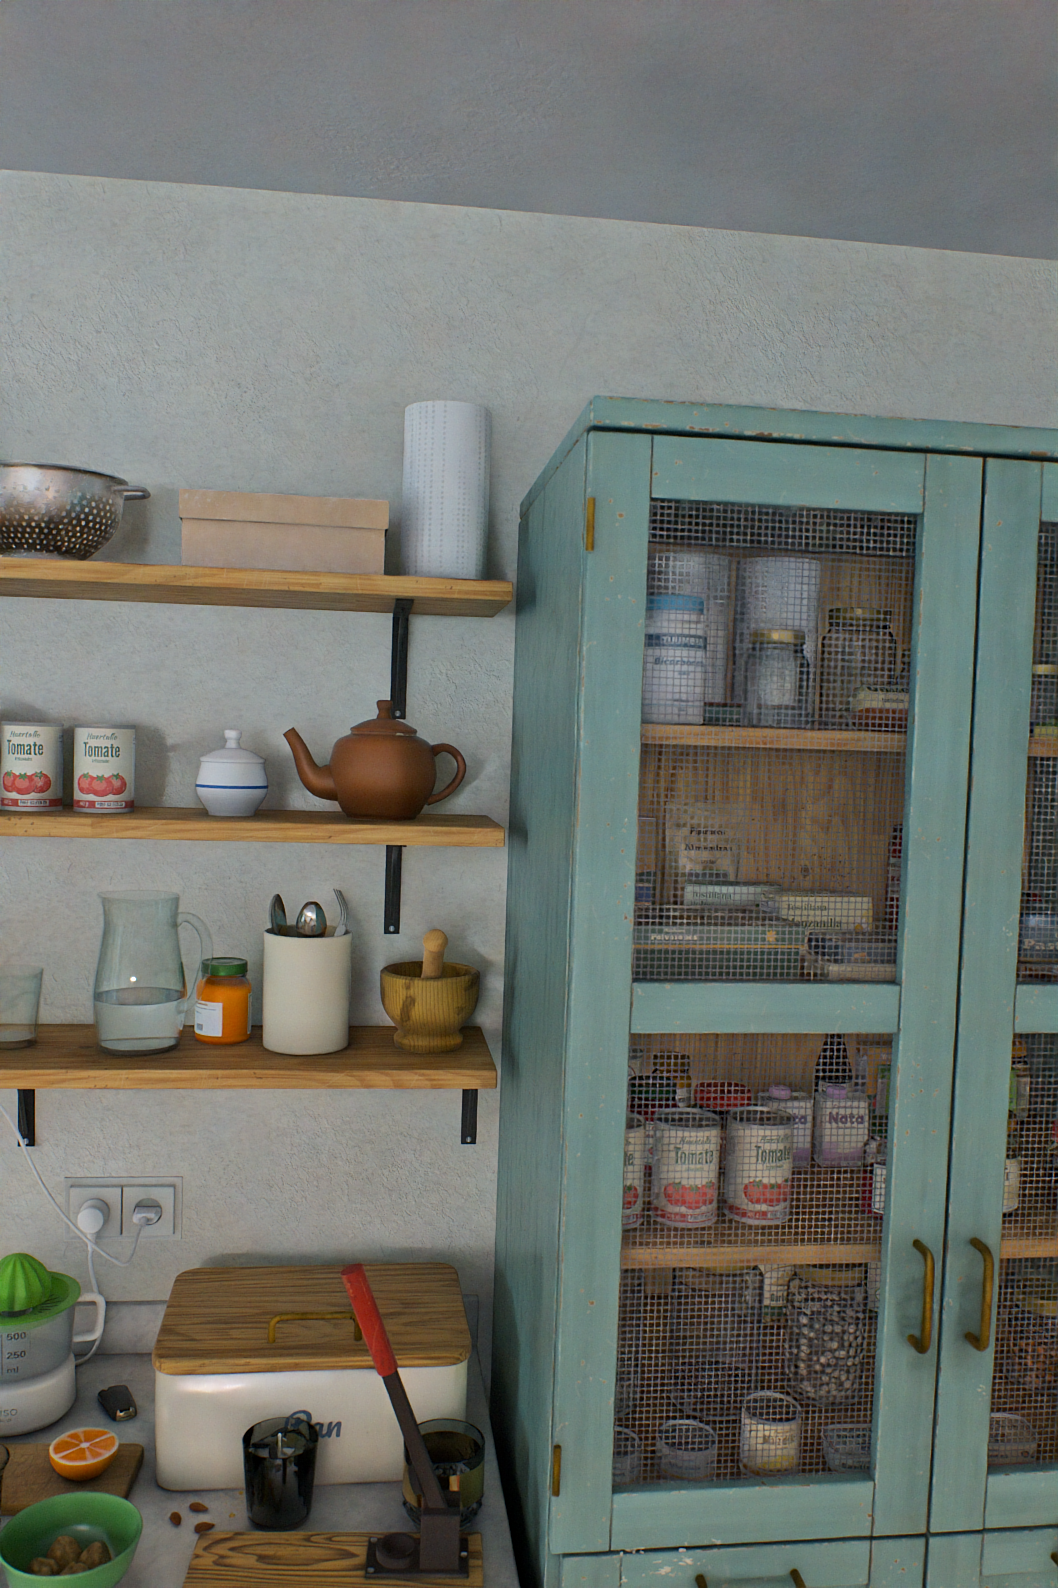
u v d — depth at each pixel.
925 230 1.760
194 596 1.604
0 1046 1.588
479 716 1.776
